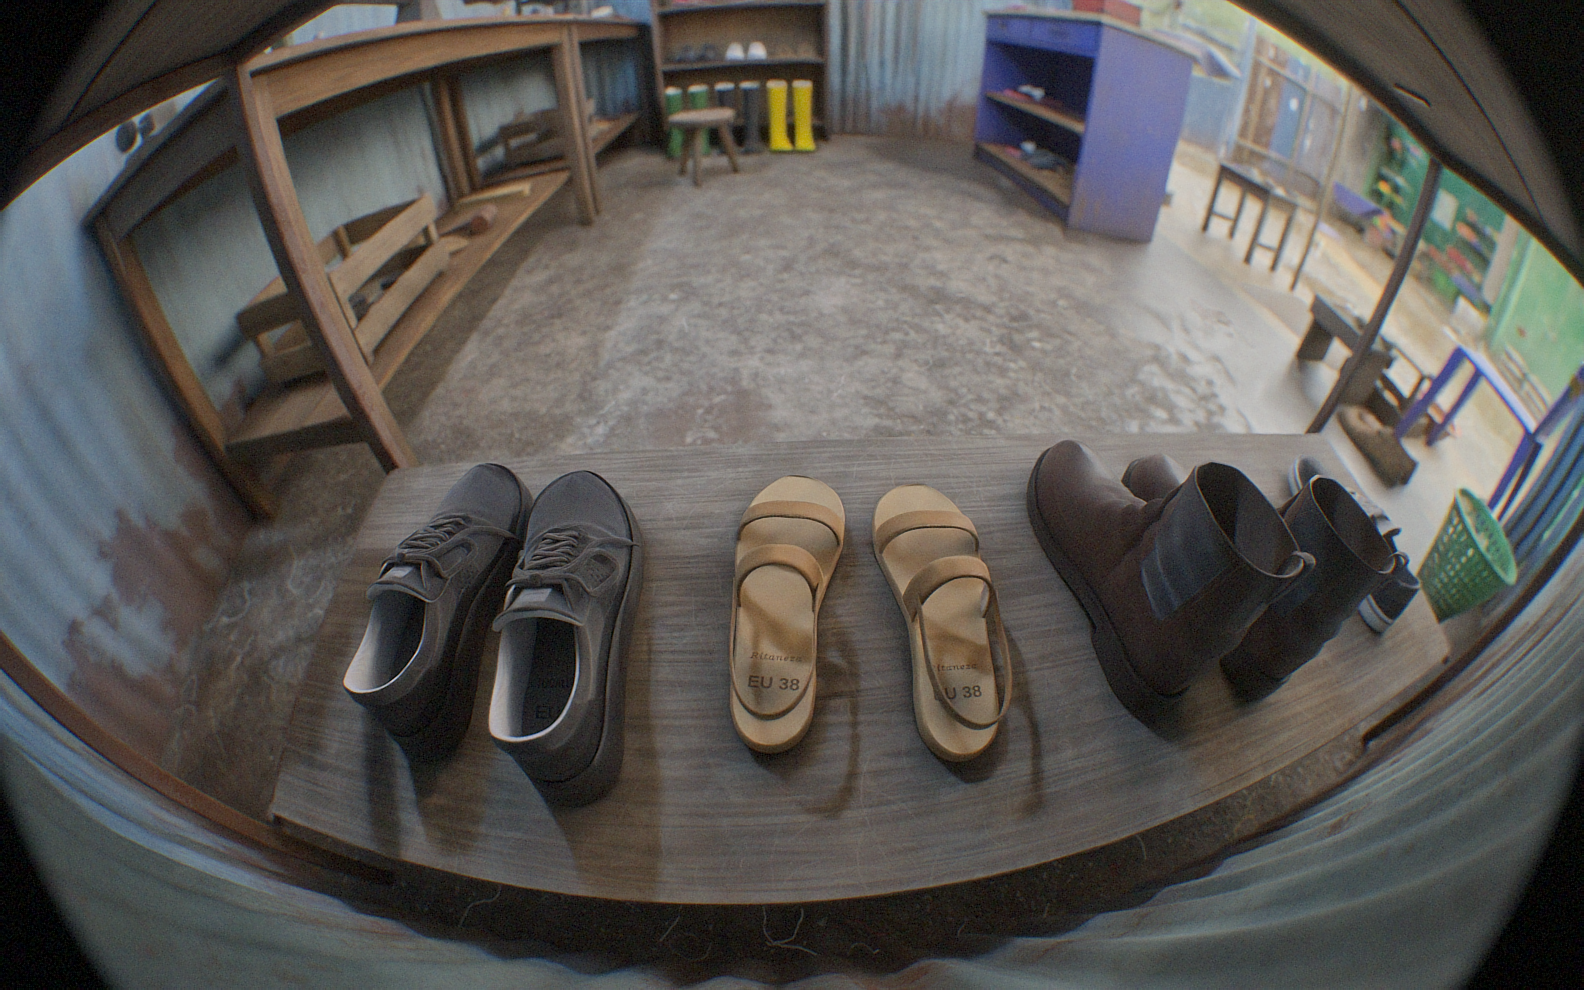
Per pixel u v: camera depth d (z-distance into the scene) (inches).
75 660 10.89
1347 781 13.76
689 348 45.21
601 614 15.06
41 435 9.11
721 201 73.49
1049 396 40.55
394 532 19.87
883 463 22.10
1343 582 9.84
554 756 11.45
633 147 109.30
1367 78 7.99
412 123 49.75
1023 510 20.28
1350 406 42.56
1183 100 51.27
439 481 21.90
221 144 12.34
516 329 49.49
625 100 102.85
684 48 90.01
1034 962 9.19
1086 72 72.40
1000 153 89.43
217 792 17.20
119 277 13.79
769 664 15.53
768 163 89.88
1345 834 5.90
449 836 11.99
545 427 38.73
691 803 13.37
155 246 17.46
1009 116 91.22
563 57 50.77
